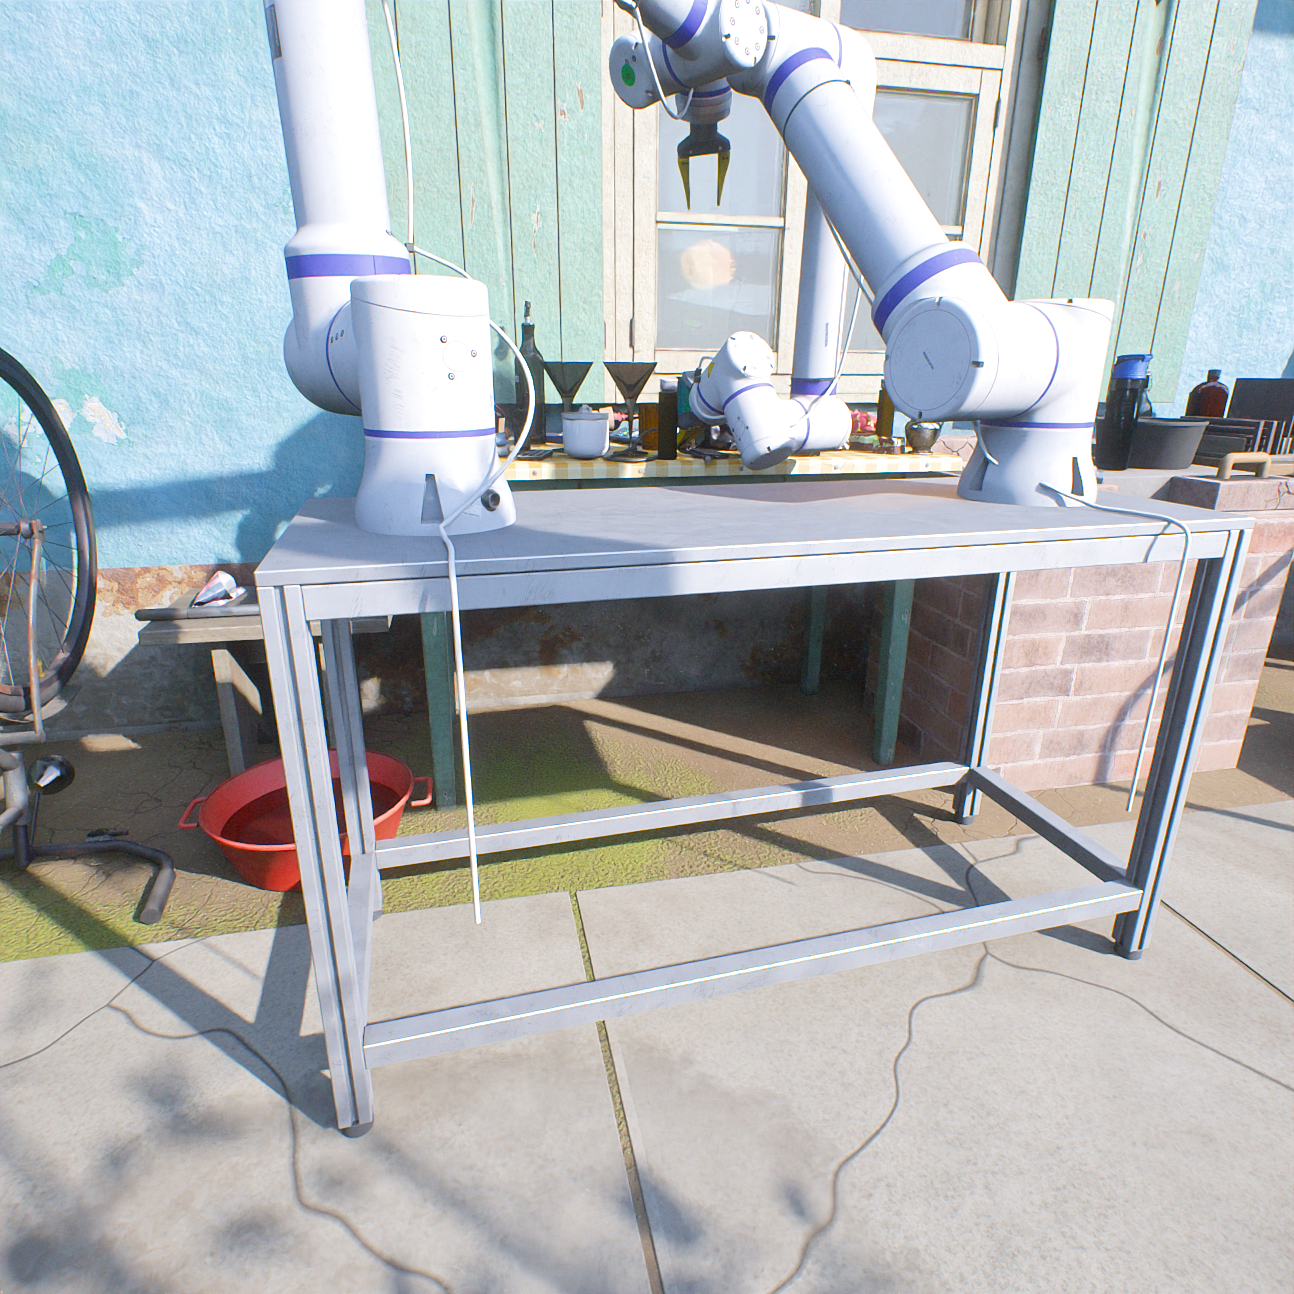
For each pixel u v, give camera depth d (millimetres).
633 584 893
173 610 1748
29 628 1500
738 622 2410
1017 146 2115
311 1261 881
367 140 1004
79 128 1717
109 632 2042
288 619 803
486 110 1775
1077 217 2143
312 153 982
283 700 826
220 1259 882
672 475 1612
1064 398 1154
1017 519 1082
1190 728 1202
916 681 2028
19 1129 1031
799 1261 884
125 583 2015
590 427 1584
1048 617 1734
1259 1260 888
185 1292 851
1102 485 1668
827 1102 1076
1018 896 1500
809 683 2408
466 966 1316
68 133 1715
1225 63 2075
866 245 1144
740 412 1450
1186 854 1633
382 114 1724
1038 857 1620
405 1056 1005
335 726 1293
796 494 1285
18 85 1673
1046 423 1168
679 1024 1202
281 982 1279
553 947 1360
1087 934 1400
